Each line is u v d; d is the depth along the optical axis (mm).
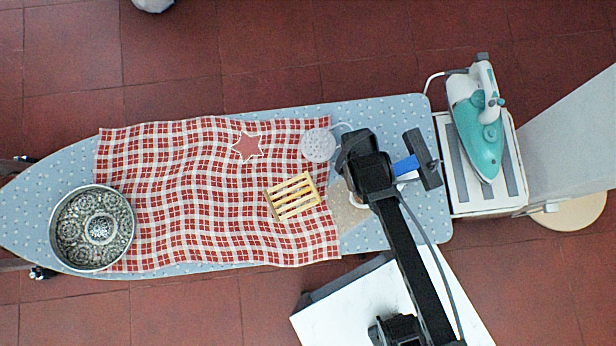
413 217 699
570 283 1875
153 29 2137
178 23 2142
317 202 1079
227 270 1902
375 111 1138
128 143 1127
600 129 924
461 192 1099
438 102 2045
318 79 2075
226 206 1091
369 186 738
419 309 612
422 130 1126
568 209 1900
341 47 2107
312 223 1080
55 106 2063
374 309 1084
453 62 2084
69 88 2081
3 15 2161
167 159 1116
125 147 1125
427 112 1135
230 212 1088
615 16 2120
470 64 2081
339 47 2107
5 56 2117
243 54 2105
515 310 1855
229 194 1097
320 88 2066
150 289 1890
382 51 2100
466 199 1096
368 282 1097
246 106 2052
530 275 1883
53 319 1871
